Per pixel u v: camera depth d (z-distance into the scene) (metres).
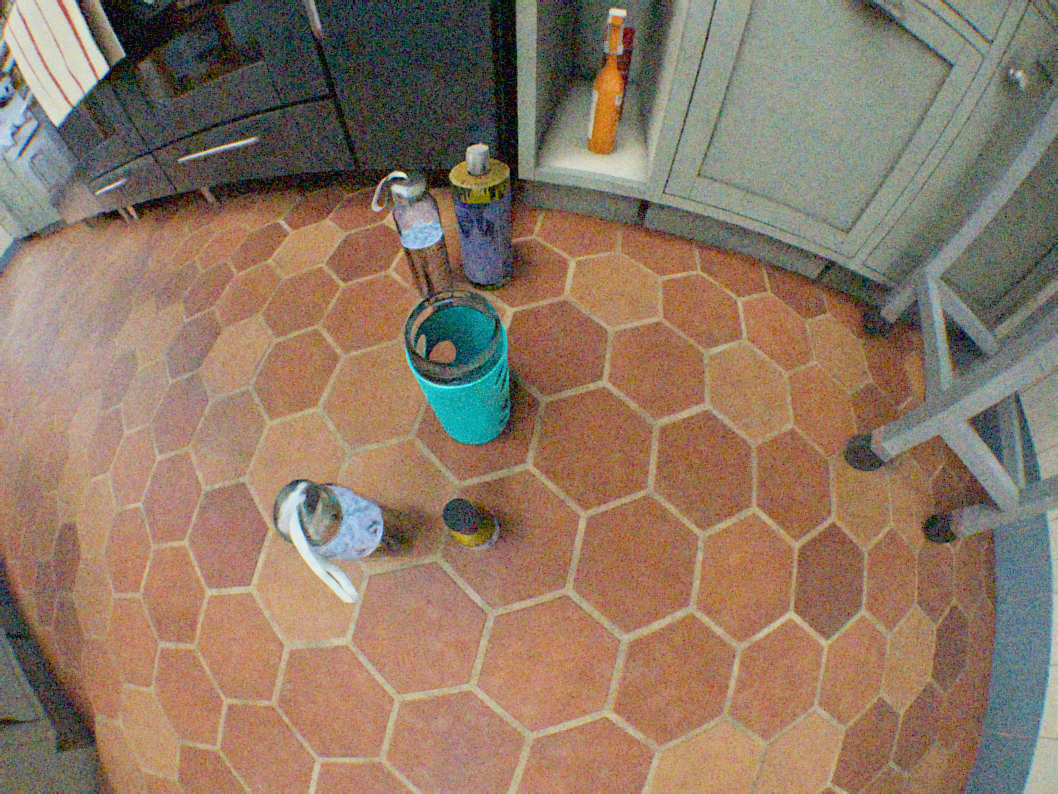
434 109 0.452
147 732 0.229
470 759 0.283
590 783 0.261
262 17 0.299
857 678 0.267
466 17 0.317
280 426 0.484
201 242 0.740
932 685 0.211
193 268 0.688
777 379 0.497
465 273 0.572
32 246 1.344
